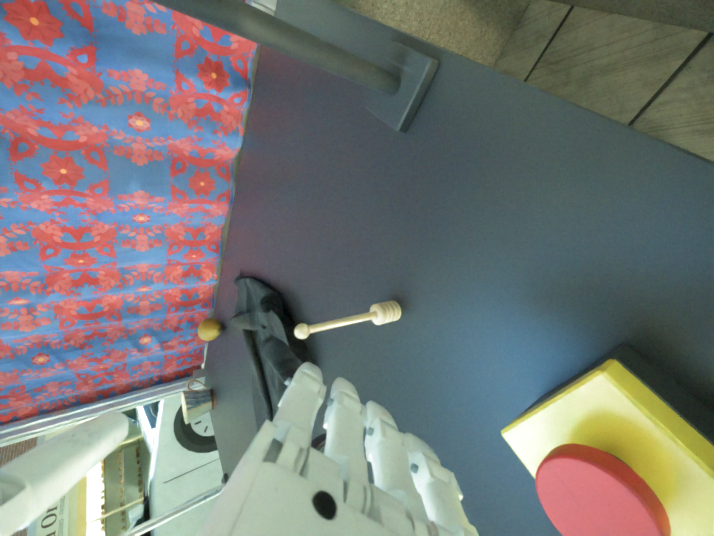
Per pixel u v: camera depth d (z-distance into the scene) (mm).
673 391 139
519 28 871
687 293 143
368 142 316
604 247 167
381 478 96
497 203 212
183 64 497
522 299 203
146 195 601
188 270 821
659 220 149
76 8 408
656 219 150
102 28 430
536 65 844
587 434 133
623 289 161
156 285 779
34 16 390
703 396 141
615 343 165
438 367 262
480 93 217
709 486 106
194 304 886
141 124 524
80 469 75
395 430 124
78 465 75
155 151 588
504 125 205
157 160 594
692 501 109
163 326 918
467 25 793
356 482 79
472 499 243
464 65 225
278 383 517
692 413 131
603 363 141
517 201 201
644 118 678
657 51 656
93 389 923
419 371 280
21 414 864
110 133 524
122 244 670
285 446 77
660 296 150
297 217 453
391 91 262
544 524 201
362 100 319
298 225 452
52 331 731
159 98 524
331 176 374
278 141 489
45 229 585
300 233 449
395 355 304
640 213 154
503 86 204
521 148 197
